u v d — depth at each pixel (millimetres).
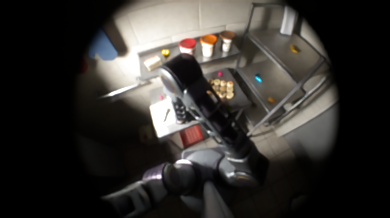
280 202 1383
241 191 1472
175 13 689
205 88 355
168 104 1079
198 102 348
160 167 460
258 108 1442
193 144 1739
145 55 834
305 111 1213
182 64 318
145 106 1356
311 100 1104
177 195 514
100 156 1191
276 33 906
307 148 1395
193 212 1364
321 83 871
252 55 1292
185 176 536
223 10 771
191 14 729
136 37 721
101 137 1524
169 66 308
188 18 745
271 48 803
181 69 314
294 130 1543
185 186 514
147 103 1327
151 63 725
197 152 708
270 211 1341
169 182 430
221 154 703
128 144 1757
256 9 831
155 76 741
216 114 381
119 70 864
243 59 1298
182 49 716
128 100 1170
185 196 601
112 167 1325
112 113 1227
